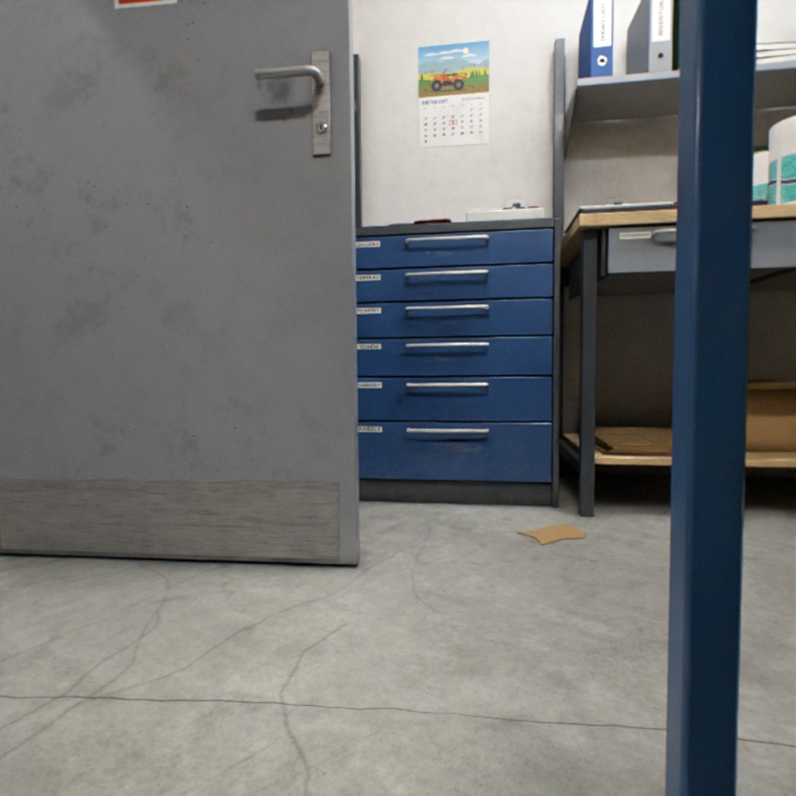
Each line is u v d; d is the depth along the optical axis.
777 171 1.522
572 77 2.176
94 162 1.226
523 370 1.711
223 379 1.221
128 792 0.572
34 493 1.289
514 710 0.704
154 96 1.202
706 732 0.236
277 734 0.661
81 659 0.838
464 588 1.096
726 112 0.221
